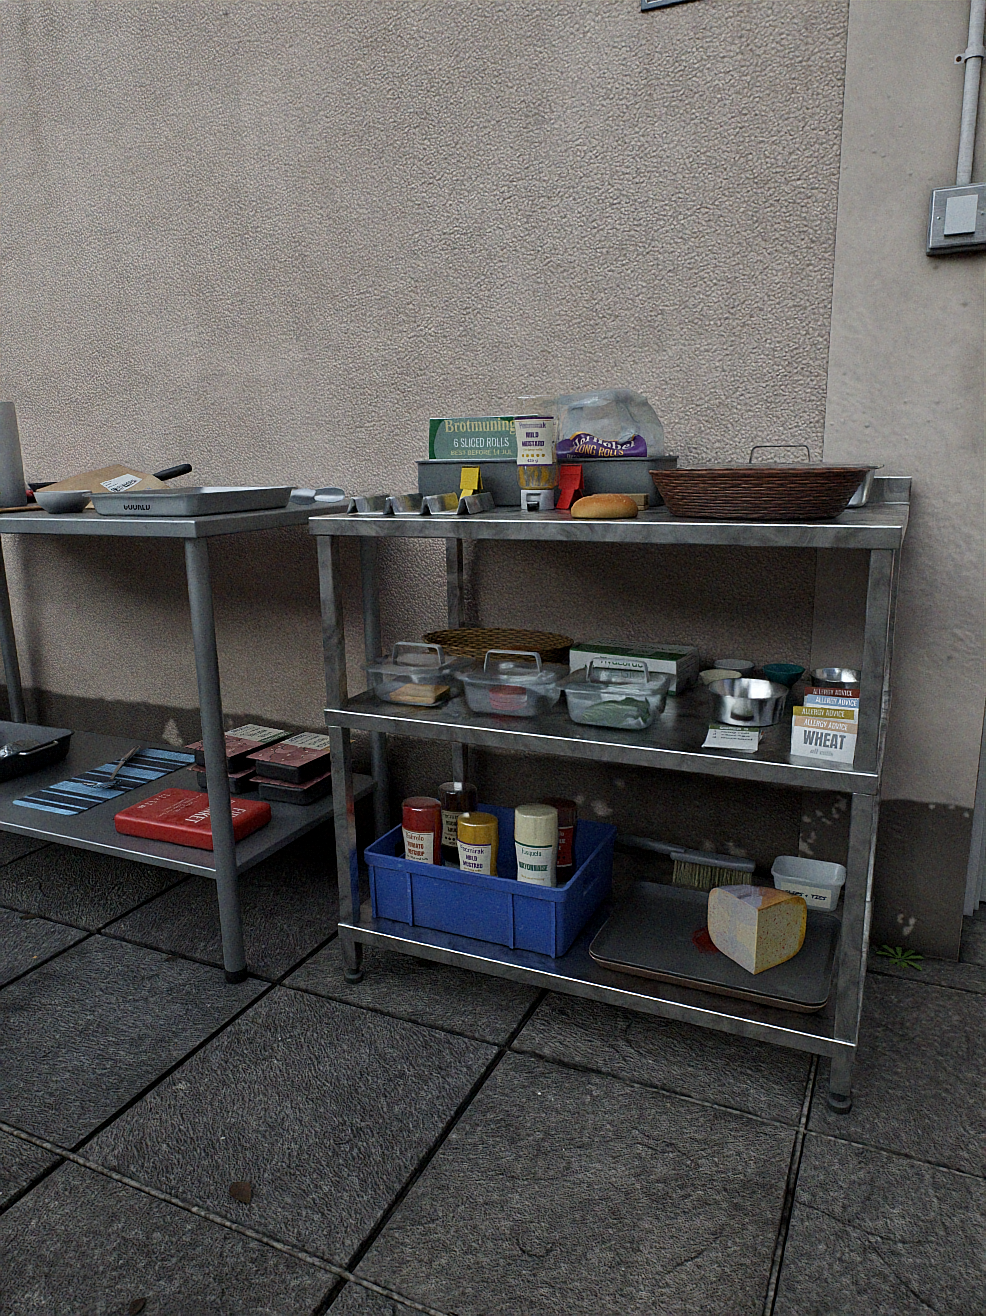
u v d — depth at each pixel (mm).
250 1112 1366
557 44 1680
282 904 1999
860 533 1151
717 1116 1340
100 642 2526
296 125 1938
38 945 1848
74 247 2266
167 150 2089
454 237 1844
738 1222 1155
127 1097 1402
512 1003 1624
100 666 2546
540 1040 1520
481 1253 1118
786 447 1662
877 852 1746
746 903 1458
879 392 1576
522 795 2056
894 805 1714
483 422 1684
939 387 1536
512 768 2052
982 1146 1269
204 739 1596
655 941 1570
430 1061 1473
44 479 2483
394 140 1853
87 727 2623
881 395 1576
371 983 1694
